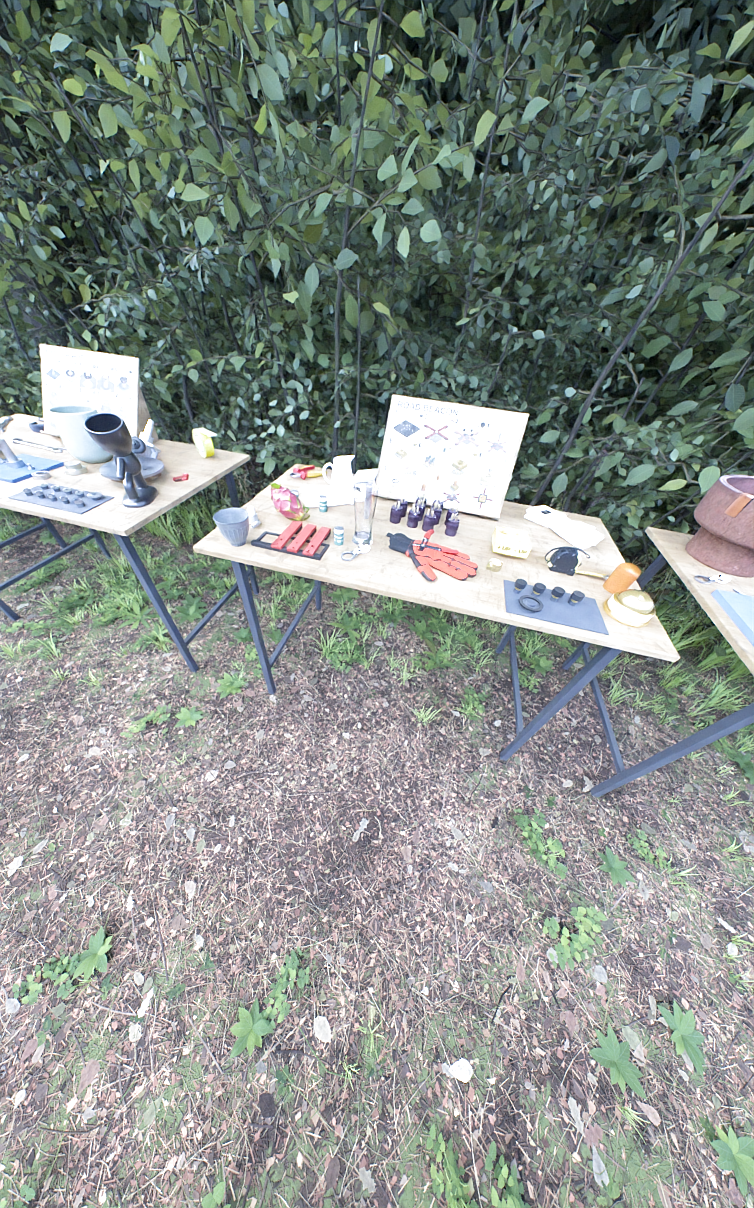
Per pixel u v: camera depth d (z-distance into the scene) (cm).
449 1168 61.8
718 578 88.4
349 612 173.9
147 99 102.9
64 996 76.4
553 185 113.0
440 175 268.6
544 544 97.7
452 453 103.2
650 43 186.5
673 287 121.2
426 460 105.1
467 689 147.1
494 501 104.0
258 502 103.2
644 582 120.0
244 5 81.8
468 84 157.8
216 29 90.5
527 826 108.8
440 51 261.5
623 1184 65.1
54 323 198.4
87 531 212.0
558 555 83.7
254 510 91.6
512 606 75.0
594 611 75.9
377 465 194.7
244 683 138.1
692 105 88.1
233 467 124.1
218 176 162.7
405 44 263.9
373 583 77.8
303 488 106.5
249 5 82.2
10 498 93.2
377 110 105.1
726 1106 72.7
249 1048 72.5
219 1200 60.0
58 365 121.3
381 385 149.6
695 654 175.8
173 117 105.1
